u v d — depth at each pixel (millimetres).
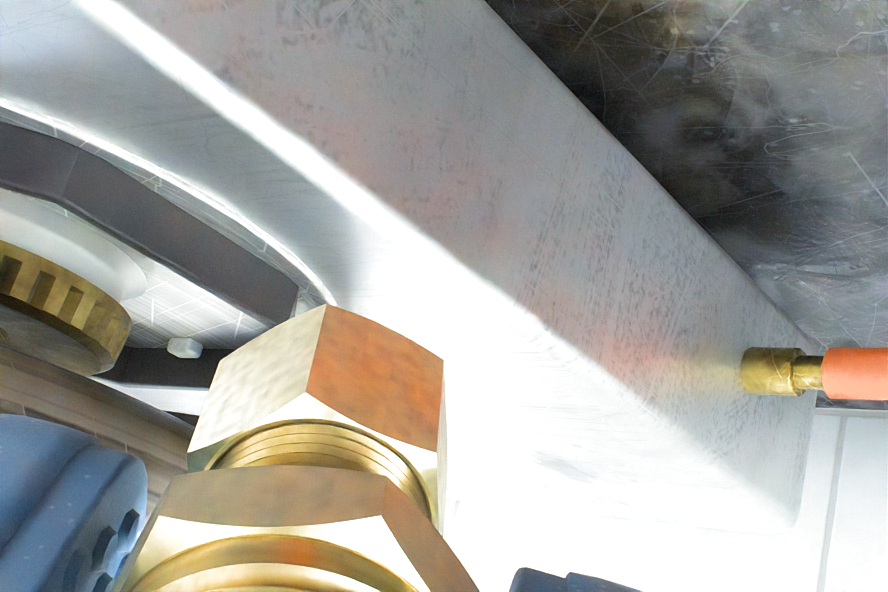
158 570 74
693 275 378
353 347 93
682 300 372
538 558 634
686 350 373
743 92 351
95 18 217
